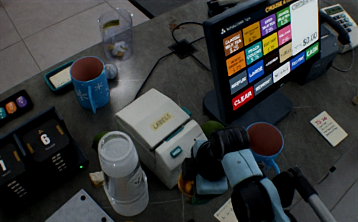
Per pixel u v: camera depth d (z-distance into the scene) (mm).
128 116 711
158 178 776
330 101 952
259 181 417
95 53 1017
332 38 922
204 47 1058
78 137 831
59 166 719
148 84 950
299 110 924
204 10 1182
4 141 683
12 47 2307
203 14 1166
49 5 2638
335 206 1684
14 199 689
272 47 675
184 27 1114
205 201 598
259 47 648
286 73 744
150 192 754
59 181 741
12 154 666
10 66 2187
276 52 690
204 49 1052
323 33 929
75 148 782
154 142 671
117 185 587
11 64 2199
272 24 647
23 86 923
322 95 965
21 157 682
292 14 680
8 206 677
